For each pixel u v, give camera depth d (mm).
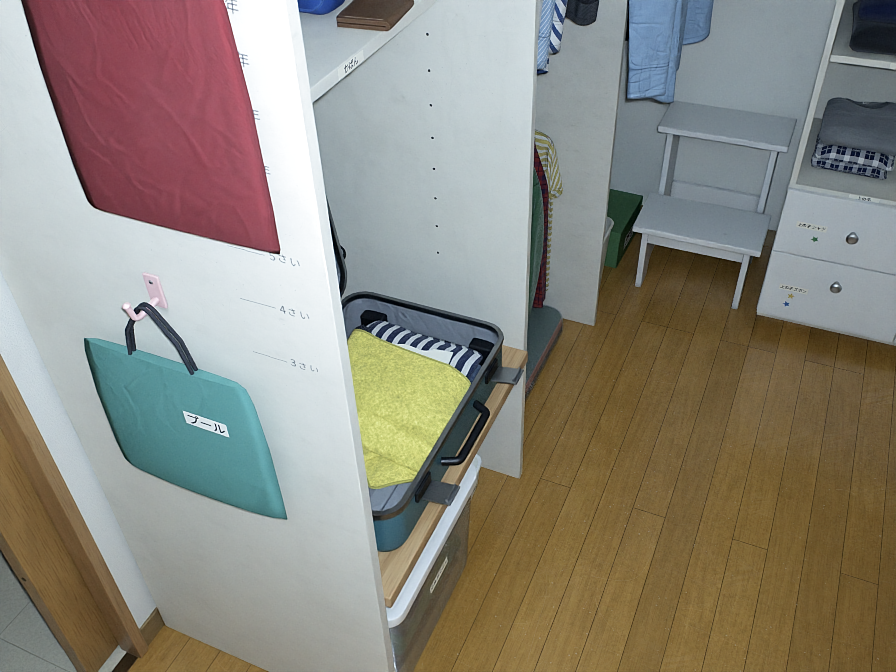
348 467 1137
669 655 1714
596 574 1862
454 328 1716
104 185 923
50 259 1128
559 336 2464
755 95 2491
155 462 1259
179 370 1101
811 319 2375
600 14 1925
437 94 1502
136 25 769
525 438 2170
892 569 1845
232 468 1179
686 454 2111
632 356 2389
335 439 1109
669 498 2011
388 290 1858
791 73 2412
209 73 768
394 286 1842
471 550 1921
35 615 1835
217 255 979
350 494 1176
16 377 1284
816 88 2011
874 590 1808
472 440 1491
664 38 1691
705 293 2590
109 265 1080
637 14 1657
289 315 991
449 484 1399
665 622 1770
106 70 815
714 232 2431
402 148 1606
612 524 1960
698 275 2660
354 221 1773
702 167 2697
